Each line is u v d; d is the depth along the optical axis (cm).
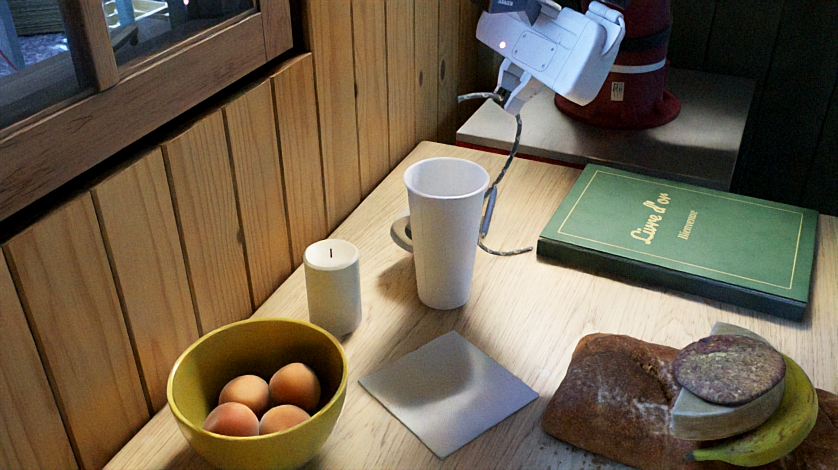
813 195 160.0
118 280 65.8
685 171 113.1
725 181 110.5
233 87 78.3
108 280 64.5
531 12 78.0
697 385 63.3
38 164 55.4
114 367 67.5
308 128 89.7
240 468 62.0
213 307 79.6
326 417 62.5
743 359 64.2
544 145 120.4
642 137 122.6
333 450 69.7
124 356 68.4
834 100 149.4
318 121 91.8
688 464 64.9
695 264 89.4
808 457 62.9
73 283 60.9
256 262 85.5
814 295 88.3
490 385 76.2
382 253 96.0
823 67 147.4
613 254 91.3
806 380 66.0
